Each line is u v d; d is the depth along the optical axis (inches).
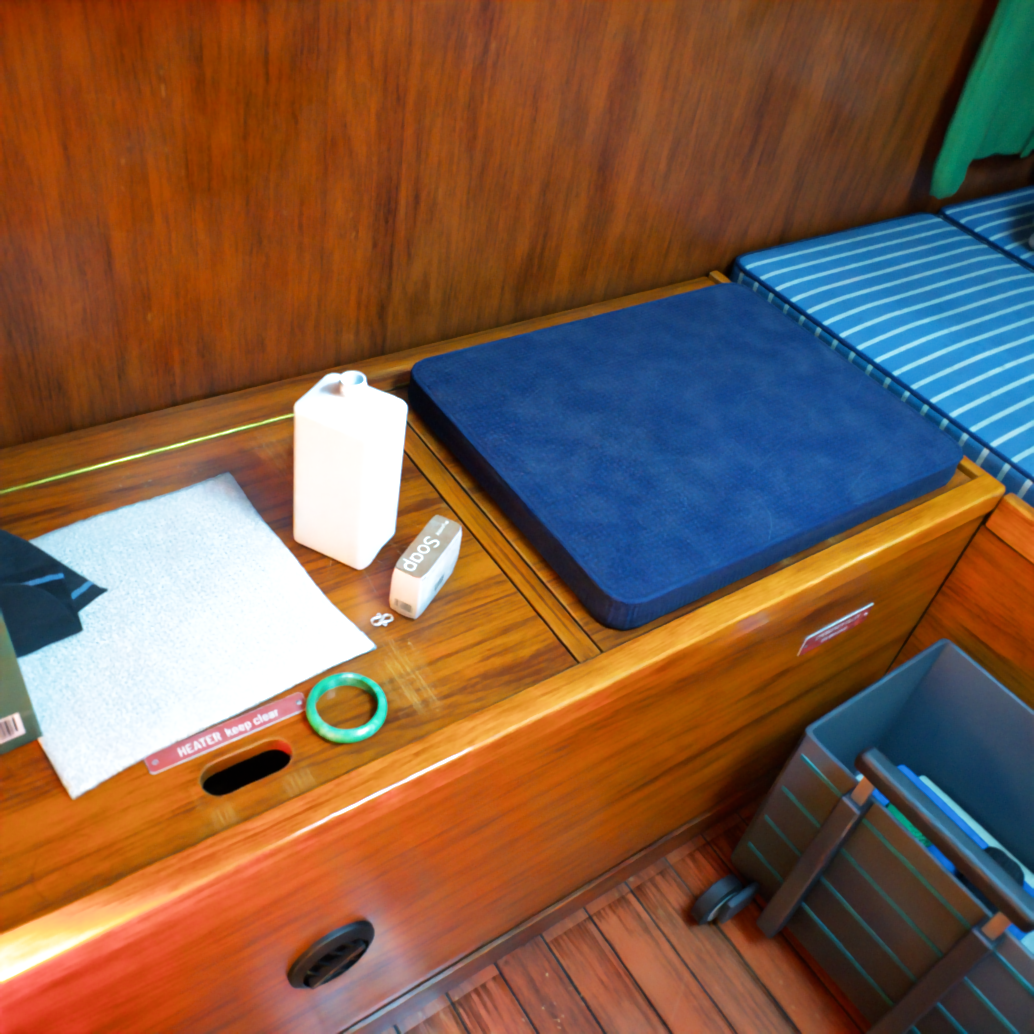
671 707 44.03
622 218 56.78
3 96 35.00
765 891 54.05
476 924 47.58
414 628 39.57
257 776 57.29
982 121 65.63
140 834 31.78
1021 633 52.88
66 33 34.88
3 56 34.23
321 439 37.62
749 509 44.90
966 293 64.06
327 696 36.63
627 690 39.35
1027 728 51.24
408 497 45.02
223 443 45.78
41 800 32.10
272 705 35.91
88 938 28.55
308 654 37.62
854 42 58.54
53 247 39.35
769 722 54.00
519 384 49.01
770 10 53.15
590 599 41.03
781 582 43.37
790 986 53.54
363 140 44.19
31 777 32.62
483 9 43.48
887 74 62.16
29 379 42.32
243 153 41.38
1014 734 51.98
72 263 40.20
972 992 44.17
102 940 28.90
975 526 52.74
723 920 53.94
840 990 53.79
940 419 54.39
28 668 35.37
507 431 46.45
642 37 49.41
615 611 40.32
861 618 51.33
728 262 65.08
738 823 60.34
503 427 46.63
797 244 66.54
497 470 44.52
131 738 33.99
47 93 35.74
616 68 49.71
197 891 30.22
